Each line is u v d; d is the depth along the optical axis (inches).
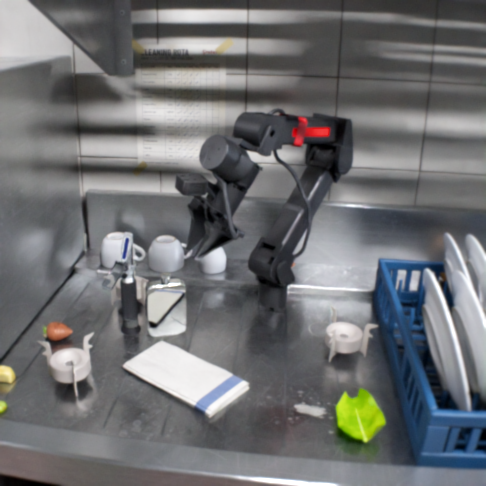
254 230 51.01
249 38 46.15
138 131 50.86
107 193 52.37
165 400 34.02
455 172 46.90
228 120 49.05
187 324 42.61
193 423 31.99
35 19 48.77
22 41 49.73
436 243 48.25
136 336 41.03
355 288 46.30
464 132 45.53
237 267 50.53
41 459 29.09
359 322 42.42
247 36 46.22
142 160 51.81
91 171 53.20
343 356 38.16
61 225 47.79
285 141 38.98
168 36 47.30
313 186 43.34
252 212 50.42
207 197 38.51
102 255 50.54
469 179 46.88
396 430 30.80
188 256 51.80
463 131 45.52
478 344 27.37
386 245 49.20
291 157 49.21
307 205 42.23
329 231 49.72
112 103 50.39
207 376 35.42
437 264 43.26
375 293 44.62
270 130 36.92
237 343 39.99
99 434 31.09
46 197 44.26
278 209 49.86
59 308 44.99
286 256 42.57
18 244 39.74
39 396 34.28
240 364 37.57
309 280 47.87
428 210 47.35
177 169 51.51
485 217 46.55
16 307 39.88
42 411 32.92
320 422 31.79
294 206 43.39
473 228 47.11
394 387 34.62
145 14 46.95
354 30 44.32
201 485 27.63
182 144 50.55
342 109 46.86
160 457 28.45
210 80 48.00
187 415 32.67
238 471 27.44
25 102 39.36
